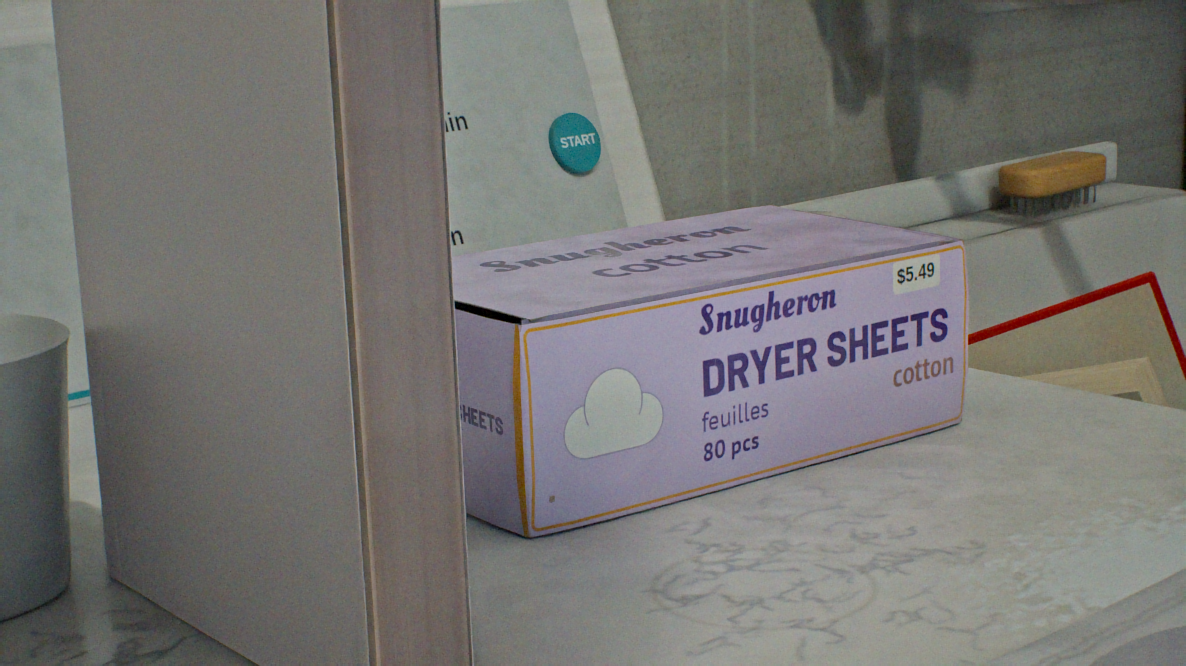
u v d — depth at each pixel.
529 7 0.743
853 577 0.471
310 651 0.409
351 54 0.364
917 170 1.305
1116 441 0.574
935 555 0.484
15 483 0.455
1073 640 0.425
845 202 1.211
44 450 0.462
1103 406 0.612
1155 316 0.945
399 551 0.391
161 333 0.439
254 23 0.381
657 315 0.516
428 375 0.388
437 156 0.379
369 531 0.384
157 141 0.423
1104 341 0.955
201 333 0.423
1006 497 0.527
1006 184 1.278
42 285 0.597
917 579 0.468
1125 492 0.528
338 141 0.366
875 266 0.562
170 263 0.429
